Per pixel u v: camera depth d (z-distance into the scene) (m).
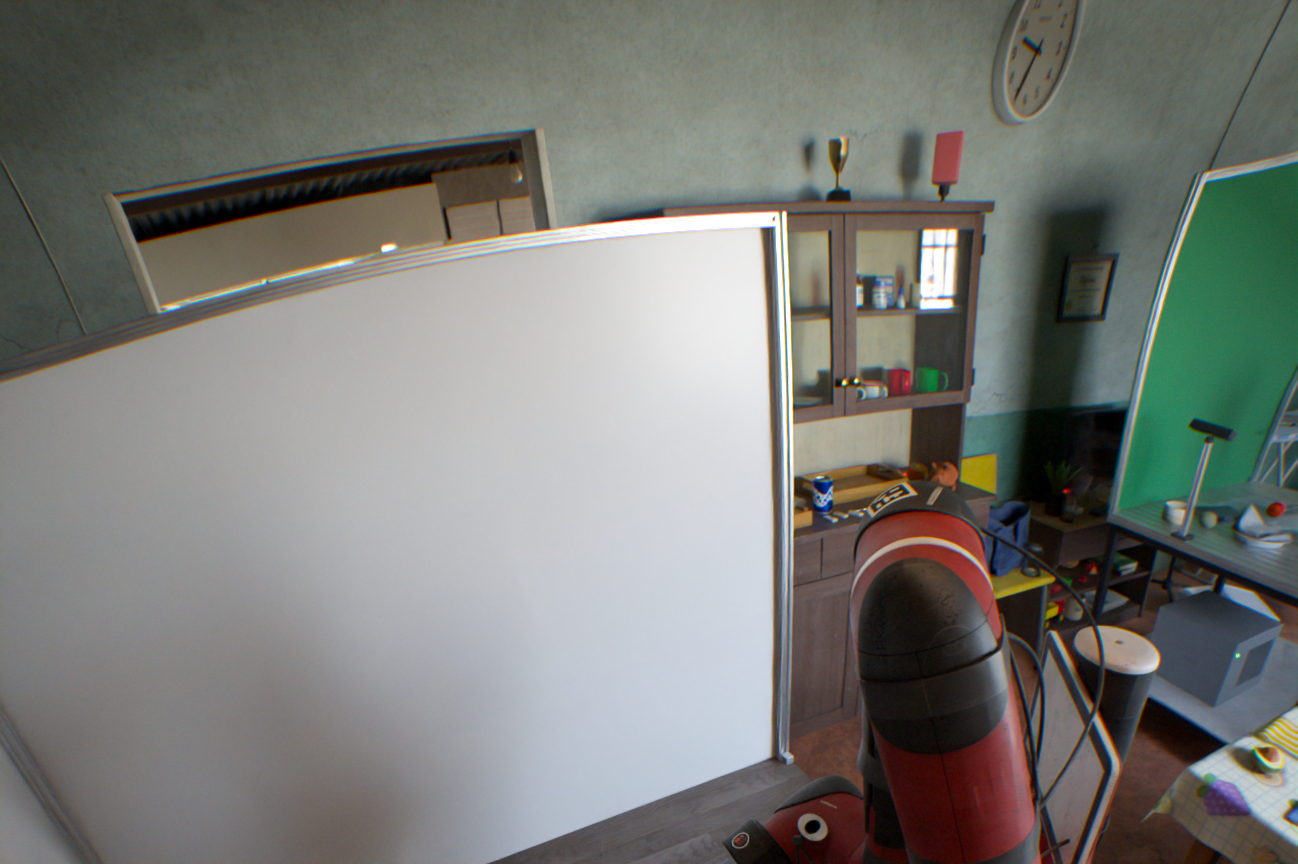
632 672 1.289
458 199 3.593
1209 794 1.319
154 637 0.937
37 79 1.236
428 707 1.177
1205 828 1.344
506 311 0.863
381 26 1.362
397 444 0.920
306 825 1.212
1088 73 1.978
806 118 1.774
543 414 0.968
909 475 2.492
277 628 1.004
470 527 1.029
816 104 1.759
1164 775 2.452
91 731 0.971
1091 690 0.630
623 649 1.254
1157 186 2.294
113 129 1.303
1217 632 2.240
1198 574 3.596
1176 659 2.428
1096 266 2.393
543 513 1.058
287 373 0.811
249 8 1.280
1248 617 2.305
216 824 1.142
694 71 1.615
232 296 0.717
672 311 0.936
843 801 0.898
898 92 1.809
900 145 1.904
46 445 0.741
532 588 1.124
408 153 2.915
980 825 0.510
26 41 1.211
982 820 0.507
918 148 1.926
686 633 1.283
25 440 0.727
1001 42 1.822
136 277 1.466
